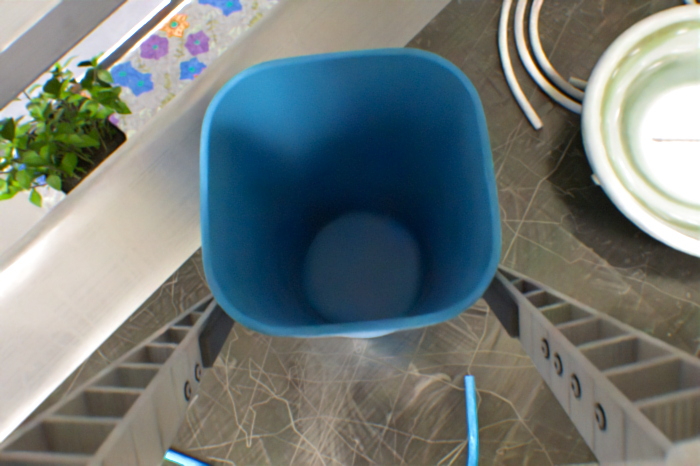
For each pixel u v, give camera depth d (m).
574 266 0.224
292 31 0.222
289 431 0.214
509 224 0.229
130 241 0.219
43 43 0.273
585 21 0.249
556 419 0.210
